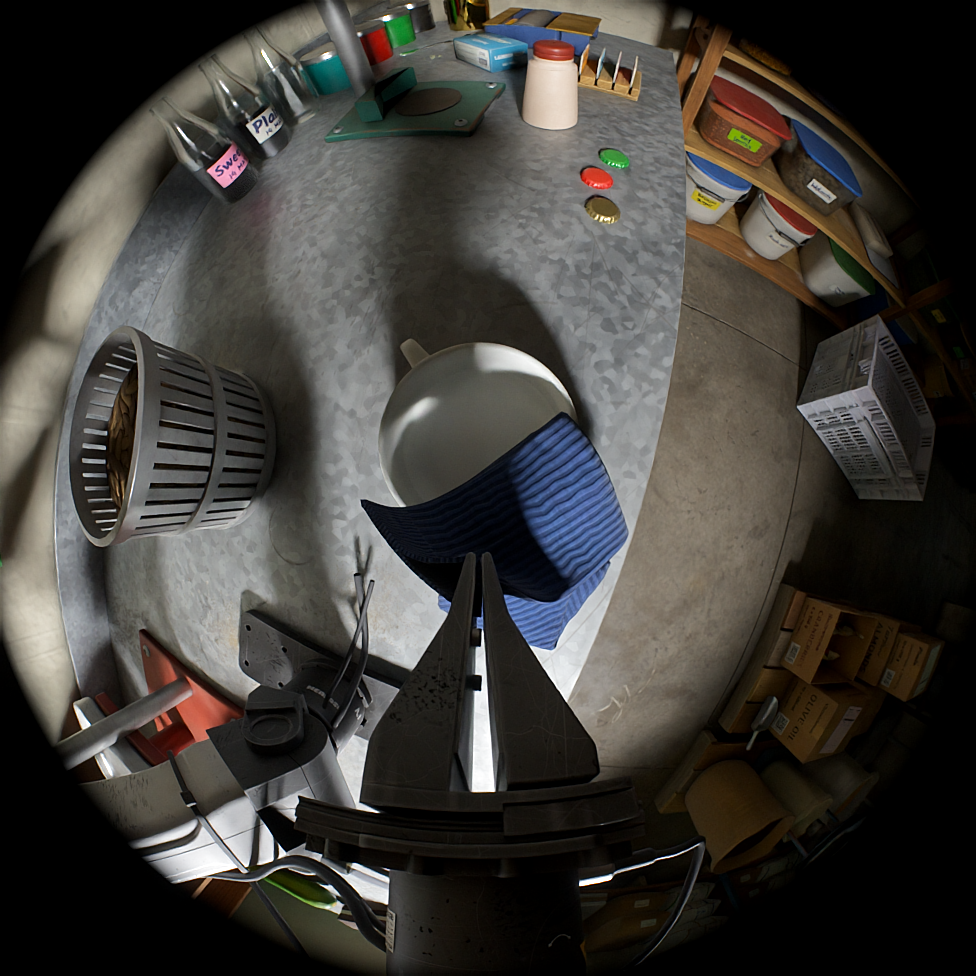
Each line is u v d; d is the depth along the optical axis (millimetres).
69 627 194
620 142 238
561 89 185
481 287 244
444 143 249
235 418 204
